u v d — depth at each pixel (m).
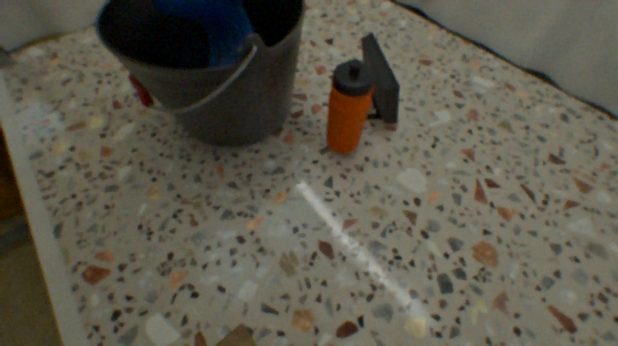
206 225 0.467
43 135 0.573
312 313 0.396
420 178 0.521
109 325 0.386
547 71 0.683
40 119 0.597
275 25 0.563
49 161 0.537
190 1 0.364
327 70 0.692
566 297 0.409
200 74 0.350
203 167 0.531
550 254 0.444
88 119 0.598
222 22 0.435
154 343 0.375
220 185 0.510
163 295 0.408
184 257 0.438
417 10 1.055
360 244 0.451
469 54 0.731
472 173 0.527
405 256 0.441
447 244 0.452
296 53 0.450
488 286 0.417
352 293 0.411
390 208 0.487
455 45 0.753
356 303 0.403
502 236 0.460
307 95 0.642
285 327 0.386
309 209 0.485
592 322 0.392
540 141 0.571
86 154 0.547
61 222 0.469
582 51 0.604
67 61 0.706
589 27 0.580
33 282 1.155
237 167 0.532
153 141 0.566
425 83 0.667
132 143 0.562
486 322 0.391
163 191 0.502
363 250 0.446
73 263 0.432
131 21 0.476
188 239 0.454
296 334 0.382
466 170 0.531
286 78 0.461
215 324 0.388
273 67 0.403
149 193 0.500
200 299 0.405
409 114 0.611
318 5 0.865
